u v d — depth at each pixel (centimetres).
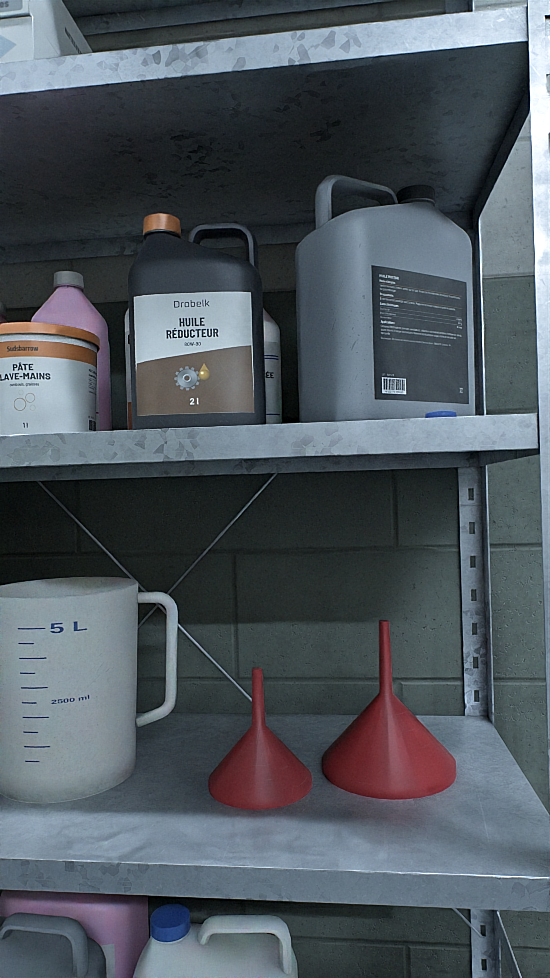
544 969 96.4
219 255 66.0
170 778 78.1
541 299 55.6
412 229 68.1
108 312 103.3
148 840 64.0
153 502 102.6
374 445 57.5
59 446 60.8
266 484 100.2
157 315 65.8
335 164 81.6
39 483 104.0
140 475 102.0
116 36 102.9
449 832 63.9
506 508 96.6
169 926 73.1
